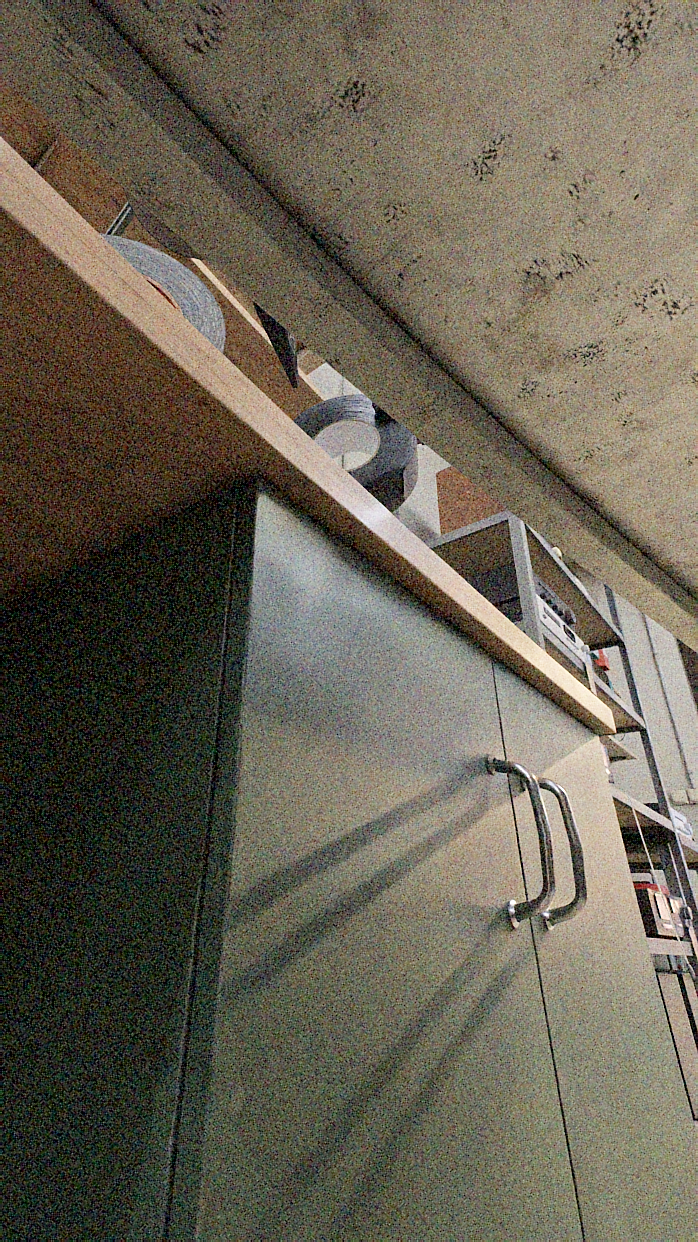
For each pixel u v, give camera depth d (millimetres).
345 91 252
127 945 336
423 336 343
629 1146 617
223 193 255
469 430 365
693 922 2270
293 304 294
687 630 605
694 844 2574
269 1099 299
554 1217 475
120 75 230
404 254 304
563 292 323
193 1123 276
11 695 530
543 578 2266
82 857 388
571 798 789
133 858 358
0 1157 338
